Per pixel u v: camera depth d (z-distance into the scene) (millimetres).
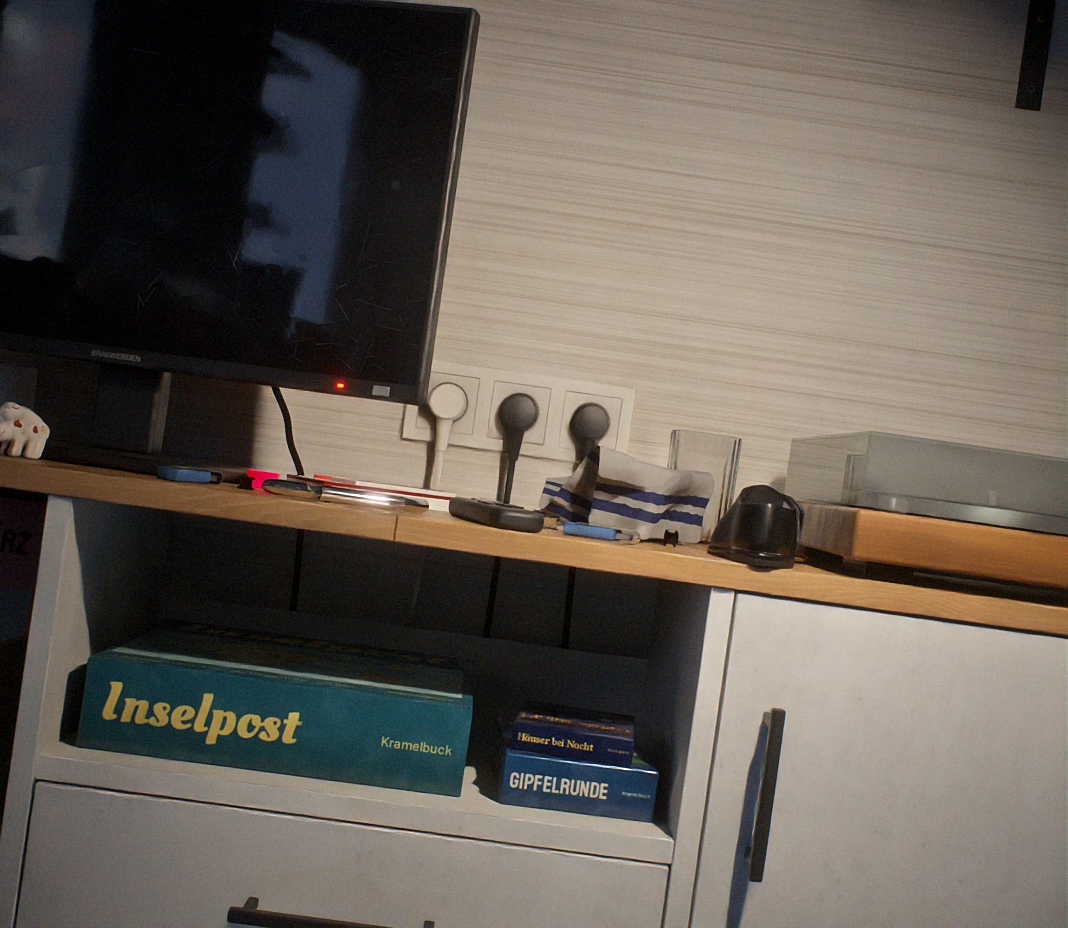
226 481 1368
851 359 1590
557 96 1582
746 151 1586
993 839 1182
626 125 1583
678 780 1206
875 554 1177
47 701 1175
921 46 1590
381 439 1579
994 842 1182
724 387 1587
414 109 1296
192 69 1336
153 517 1449
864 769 1179
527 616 1583
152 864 1167
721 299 1586
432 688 1293
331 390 1305
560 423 1574
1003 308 1593
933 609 1176
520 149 1581
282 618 1532
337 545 1578
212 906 1168
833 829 1179
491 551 1168
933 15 1590
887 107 1590
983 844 1181
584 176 1583
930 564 1178
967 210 1592
